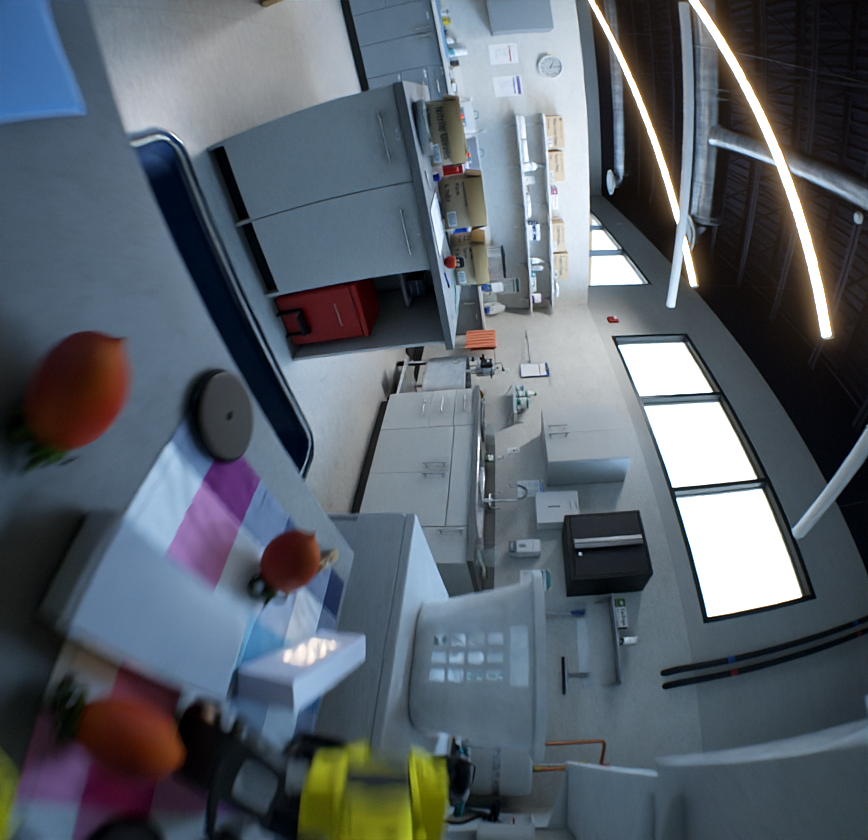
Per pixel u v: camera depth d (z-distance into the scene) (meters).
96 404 0.156
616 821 0.534
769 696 1.665
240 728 0.222
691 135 2.590
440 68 2.940
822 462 2.731
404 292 2.220
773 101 3.257
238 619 0.275
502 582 2.748
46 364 0.138
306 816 0.116
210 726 0.214
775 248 4.309
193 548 0.286
